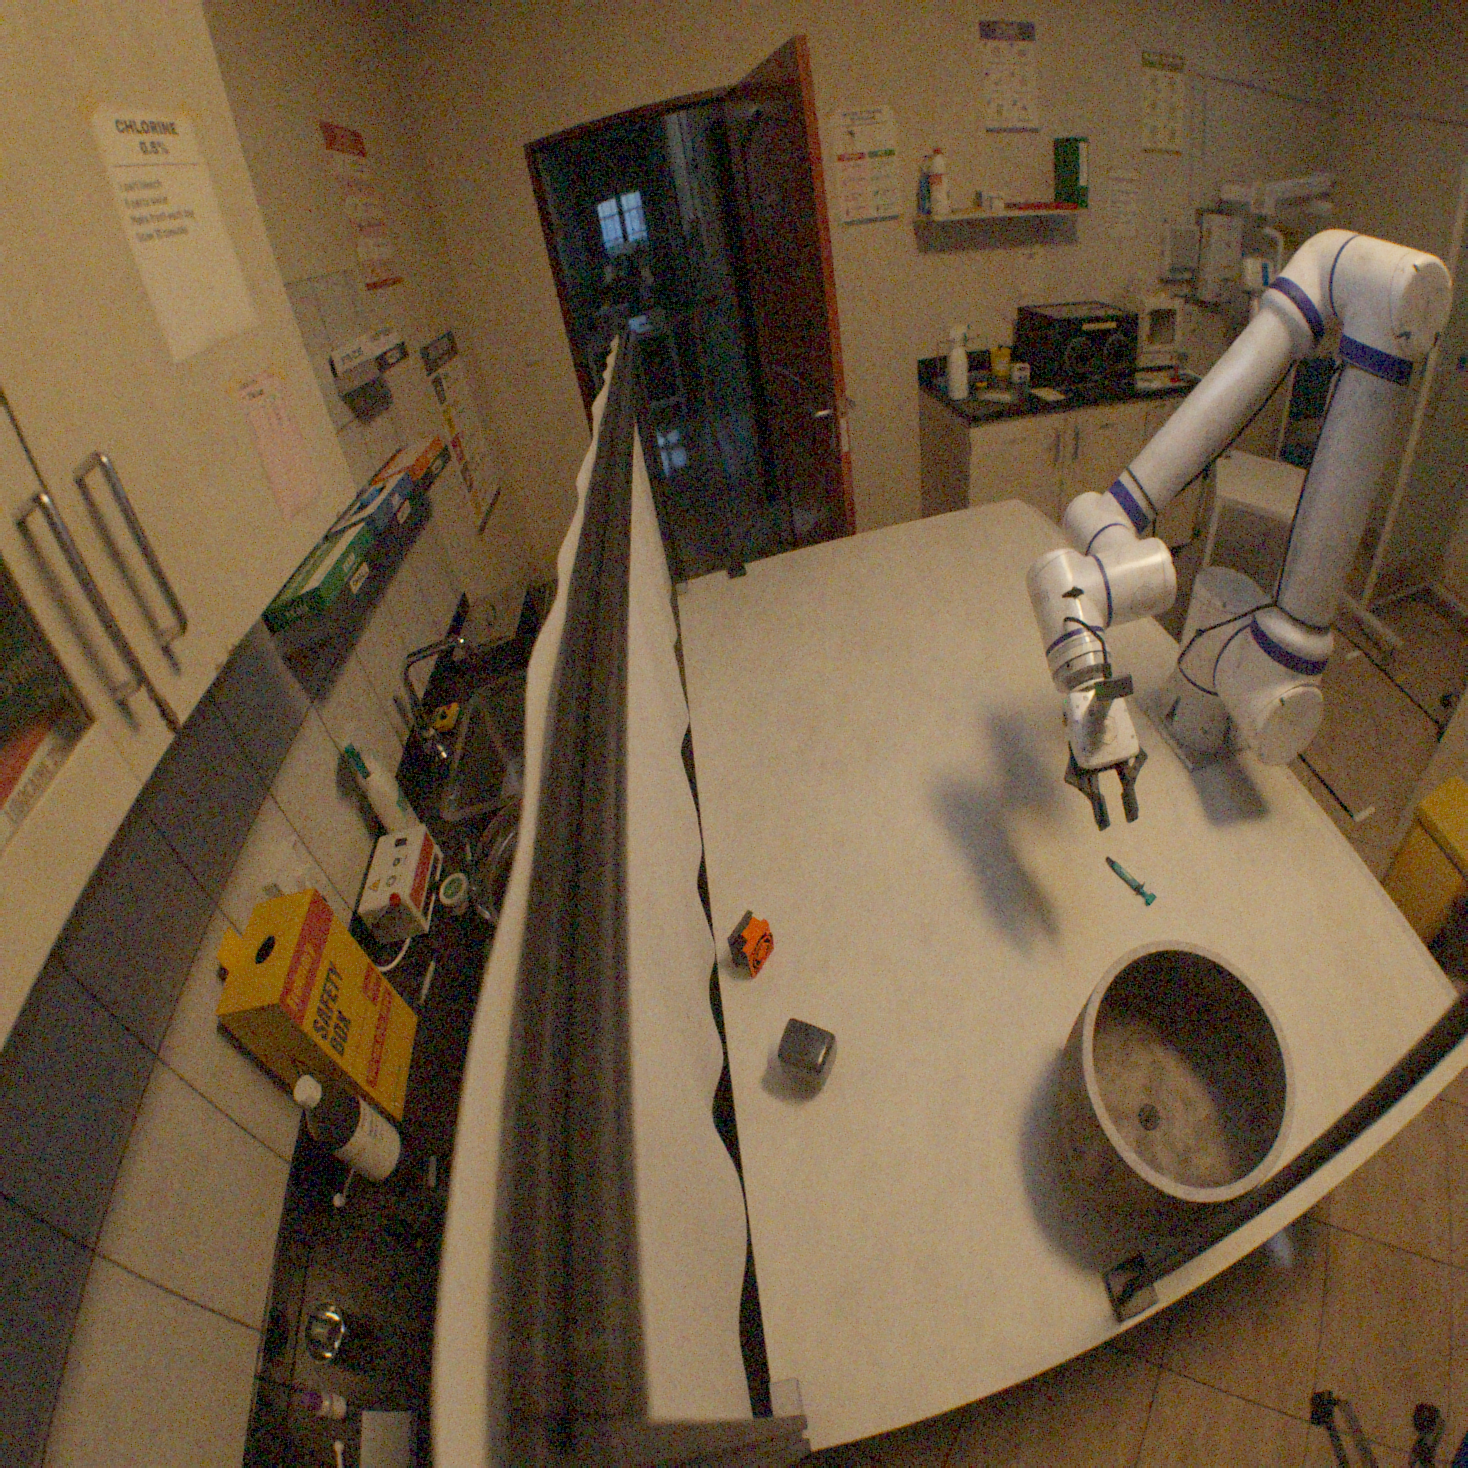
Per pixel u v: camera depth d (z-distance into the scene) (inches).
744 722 58.41
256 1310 20.30
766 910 44.08
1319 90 72.93
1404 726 69.83
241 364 18.87
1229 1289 37.66
